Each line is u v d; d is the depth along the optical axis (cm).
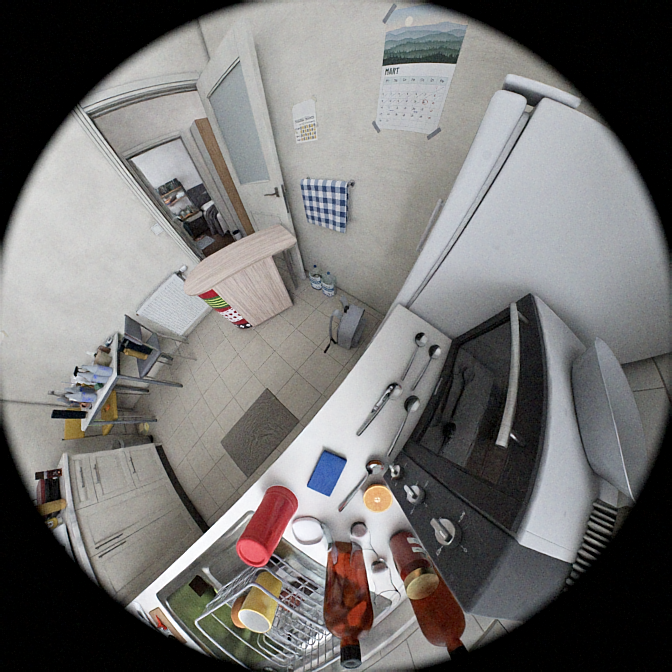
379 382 35.6
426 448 20.4
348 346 125.0
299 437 29.9
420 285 37.5
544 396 7.3
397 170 44.2
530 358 10.9
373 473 25.3
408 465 20.6
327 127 38.6
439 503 10.1
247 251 90.6
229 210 186.0
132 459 46.2
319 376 122.9
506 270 17.4
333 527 19.3
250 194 93.0
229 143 52.3
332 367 126.3
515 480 5.3
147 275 74.0
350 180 60.6
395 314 44.8
